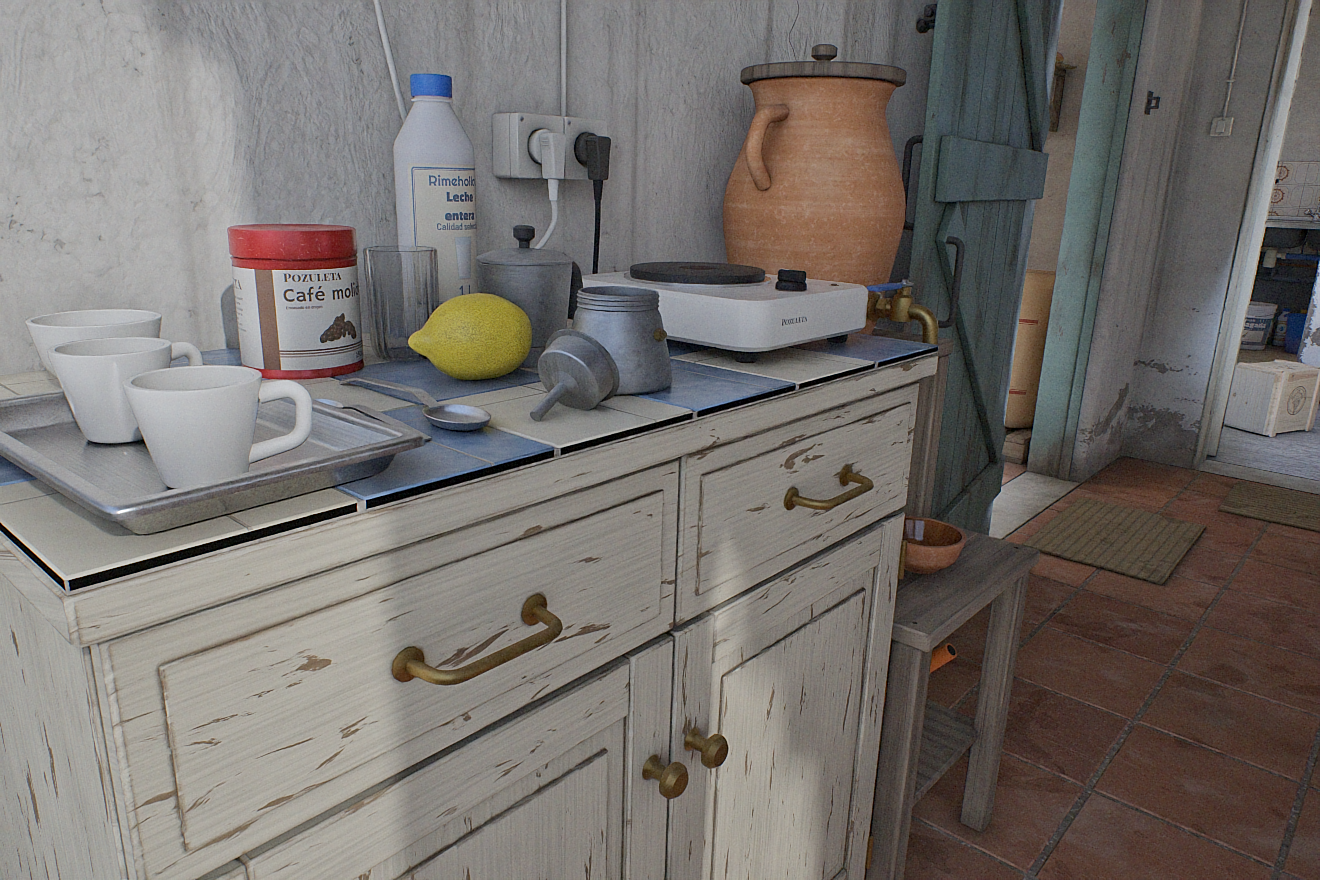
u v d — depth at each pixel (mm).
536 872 686
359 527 488
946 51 1481
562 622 641
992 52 1715
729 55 1353
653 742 761
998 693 1428
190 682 445
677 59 1272
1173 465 3531
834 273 1220
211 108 829
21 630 510
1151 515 2950
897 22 1689
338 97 916
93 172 770
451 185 894
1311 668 2049
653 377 735
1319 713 1872
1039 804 1574
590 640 668
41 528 436
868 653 1063
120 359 531
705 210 1384
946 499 2040
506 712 620
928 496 1468
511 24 1053
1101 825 1526
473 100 1036
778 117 1189
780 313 855
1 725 610
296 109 887
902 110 1770
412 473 529
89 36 748
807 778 1009
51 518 448
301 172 904
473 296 746
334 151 925
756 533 810
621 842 769
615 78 1192
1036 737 1764
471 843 626
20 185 733
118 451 542
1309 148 6158
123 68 770
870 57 1645
